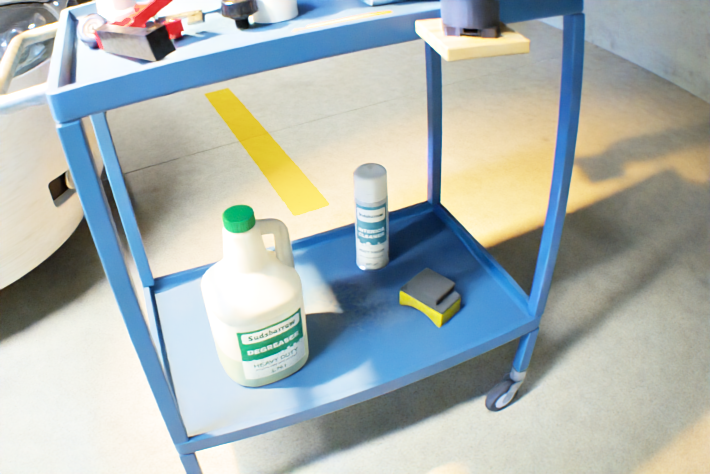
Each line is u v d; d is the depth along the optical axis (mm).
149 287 1173
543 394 993
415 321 963
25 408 1253
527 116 1969
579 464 822
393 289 1044
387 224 1059
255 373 892
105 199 607
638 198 1417
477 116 2038
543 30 2738
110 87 542
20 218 1289
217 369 966
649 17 2014
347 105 2304
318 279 1113
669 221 1290
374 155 1935
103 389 1276
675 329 985
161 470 1060
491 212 1543
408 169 1821
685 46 1833
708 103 1774
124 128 2507
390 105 2238
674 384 868
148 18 641
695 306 1011
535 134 1850
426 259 1093
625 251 1256
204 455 1077
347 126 2149
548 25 2799
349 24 555
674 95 1890
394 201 1689
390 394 1112
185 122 2439
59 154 1339
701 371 857
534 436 917
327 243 1202
